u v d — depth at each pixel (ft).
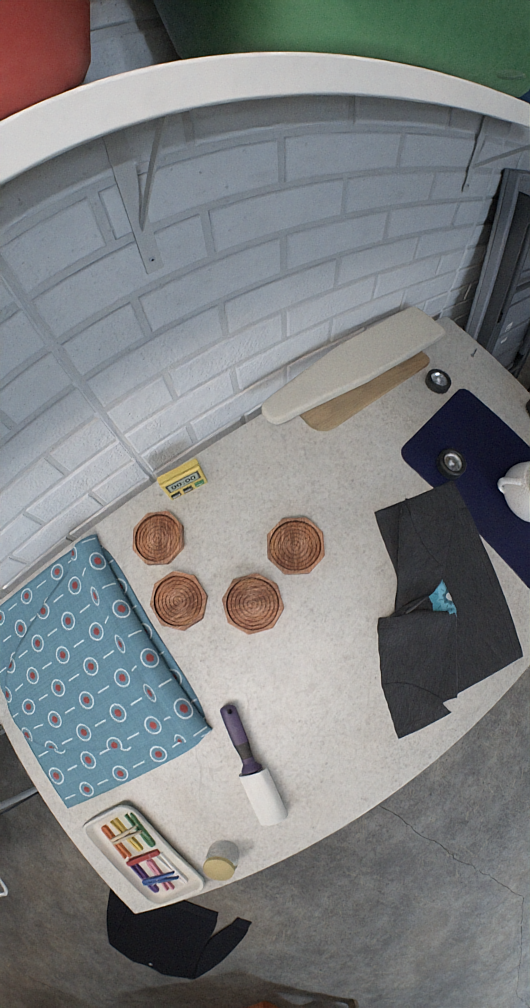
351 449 2.301
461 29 0.179
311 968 2.206
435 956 2.103
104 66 0.364
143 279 1.142
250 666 1.868
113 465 1.961
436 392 2.356
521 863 2.679
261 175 0.985
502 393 2.467
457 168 1.323
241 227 1.177
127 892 1.270
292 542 2.078
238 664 1.873
